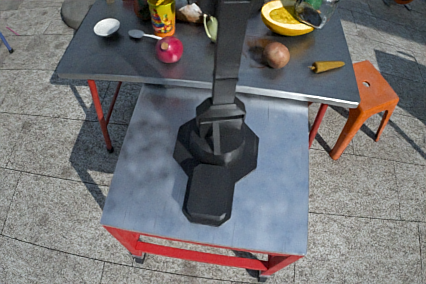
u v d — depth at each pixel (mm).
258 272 1071
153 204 692
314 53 900
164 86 853
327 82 845
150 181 718
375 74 1190
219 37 437
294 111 836
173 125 794
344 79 857
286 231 678
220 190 659
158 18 823
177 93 843
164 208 690
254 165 741
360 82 1159
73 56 850
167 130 786
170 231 666
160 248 916
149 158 746
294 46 908
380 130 1307
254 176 738
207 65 847
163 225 671
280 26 838
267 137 791
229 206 690
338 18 1005
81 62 838
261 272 995
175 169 736
